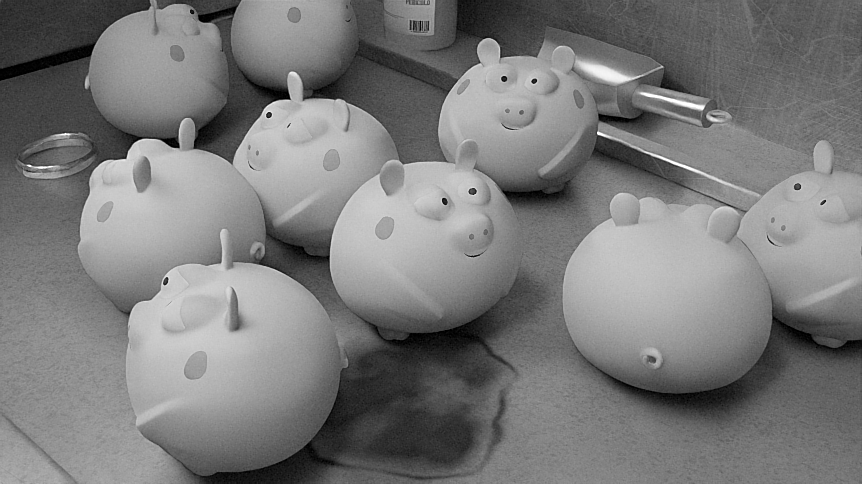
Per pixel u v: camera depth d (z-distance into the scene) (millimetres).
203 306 574
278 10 995
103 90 919
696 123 960
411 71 1085
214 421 564
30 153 926
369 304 693
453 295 686
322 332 599
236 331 570
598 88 982
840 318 692
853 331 699
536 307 758
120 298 705
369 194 701
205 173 712
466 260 682
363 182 766
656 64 1024
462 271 682
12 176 898
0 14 1045
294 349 578
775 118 976
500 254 697
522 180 859
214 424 565
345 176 761
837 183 712
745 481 619
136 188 693
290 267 794
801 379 698
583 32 1088
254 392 564
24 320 732
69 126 978
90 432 640
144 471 614
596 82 982
